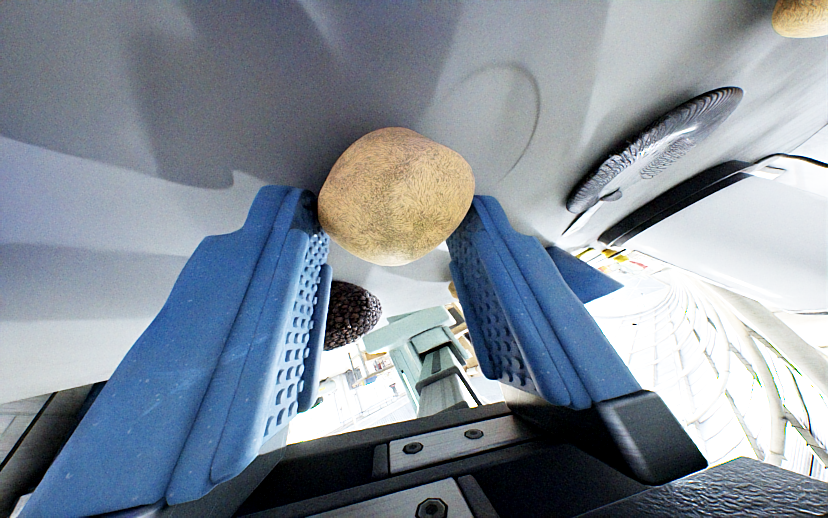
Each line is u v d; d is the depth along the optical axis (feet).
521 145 0.279
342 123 0.175
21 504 1.303
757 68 0.333
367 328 0.393
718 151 0.616
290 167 0.190
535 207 0.464
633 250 0.997
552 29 0.175
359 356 13.851
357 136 0.189
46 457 1.629
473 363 9.792
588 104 0.262
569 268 0.722
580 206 0.524
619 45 0.210
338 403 23.412
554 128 0.275
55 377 0.327
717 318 11.775
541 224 0.574
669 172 0.610
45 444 1.628
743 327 7.132
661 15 0.200
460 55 0.166
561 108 0.251
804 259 0.612
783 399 7.274
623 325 47.524
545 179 0.378
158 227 0.191
